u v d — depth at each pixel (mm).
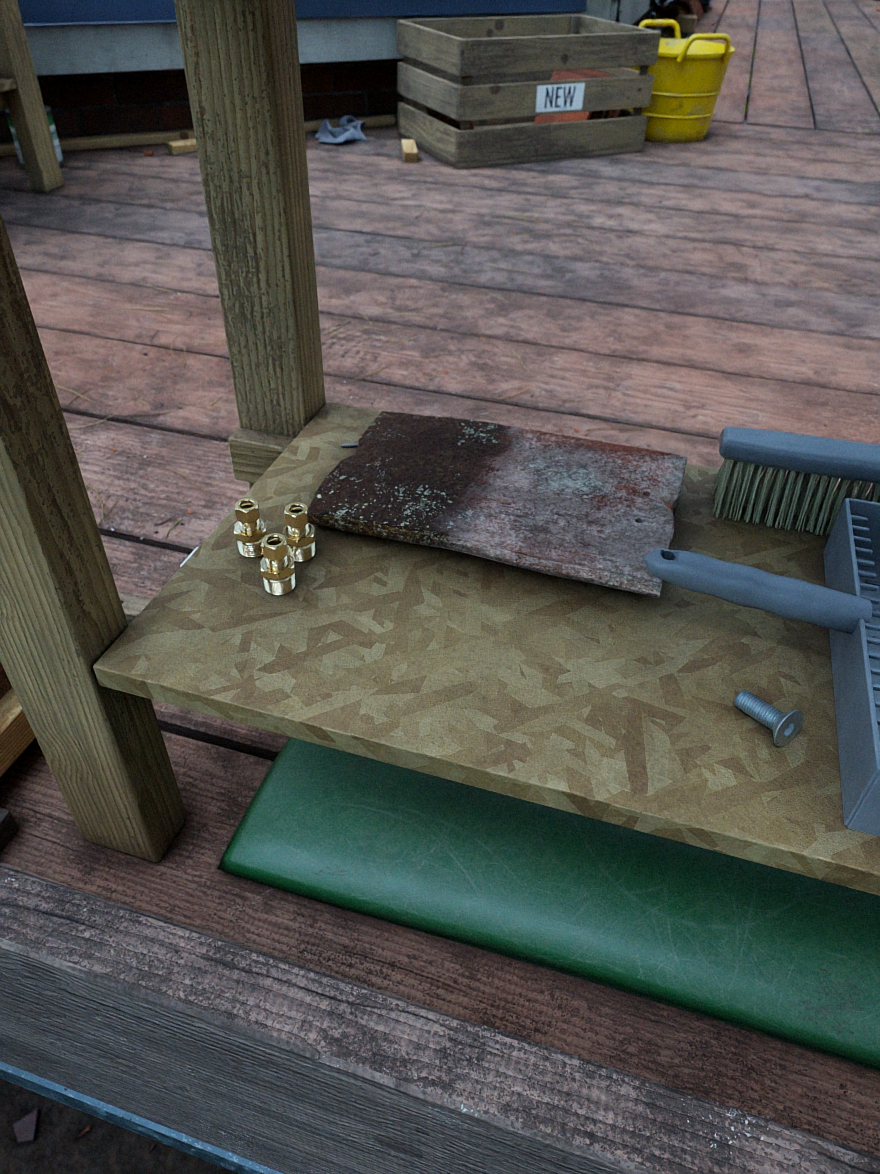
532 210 1982
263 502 634
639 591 539
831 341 1427
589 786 439
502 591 560
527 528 571
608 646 521
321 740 474
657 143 2550
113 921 410
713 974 557
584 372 1314
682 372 1322
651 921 577
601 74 2482
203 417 1177
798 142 2608
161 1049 429
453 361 1335
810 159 2438
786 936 567
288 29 567
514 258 1718
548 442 662
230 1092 440
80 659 493
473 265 1680
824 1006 543
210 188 624
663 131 2535
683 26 4602
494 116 2212
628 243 1808
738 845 421
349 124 2531
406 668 502
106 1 2088
